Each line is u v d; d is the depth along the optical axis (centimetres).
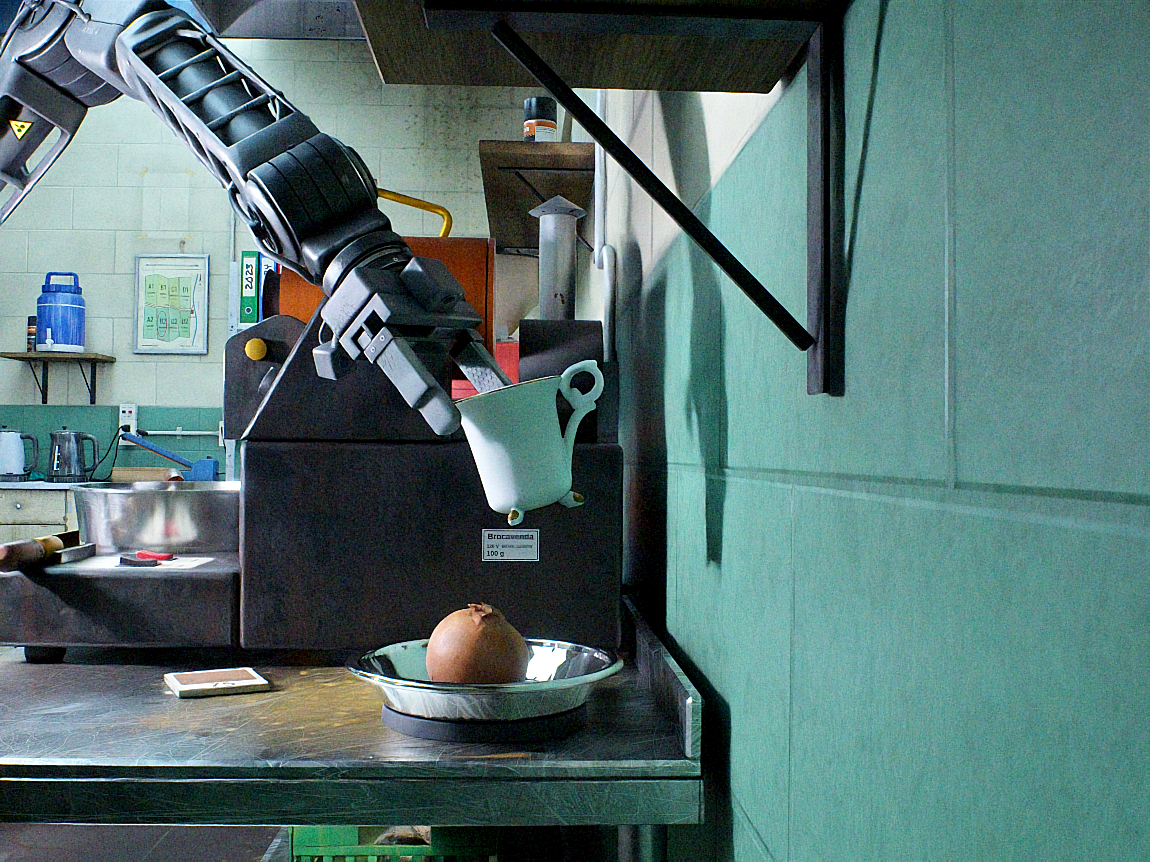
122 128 508.1
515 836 218.2
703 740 70.2
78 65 112.3
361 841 211.2
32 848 276.7
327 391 98.7
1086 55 26.1
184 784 68.3
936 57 35.9
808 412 51.8
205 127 88.7
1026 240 29.4
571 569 99.7
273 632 98.3
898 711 39.0
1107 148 25.2
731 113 71.6
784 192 56.9
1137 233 23.9
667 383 101.8
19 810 67.7
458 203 515.4
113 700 84.4
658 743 74.2
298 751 71.1
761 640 61.2
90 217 506.5
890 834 39.5
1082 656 26.1
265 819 68.5
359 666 76.9
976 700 32.3
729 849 69.5
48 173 505.9
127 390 505.7
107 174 507.3
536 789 69.4
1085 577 26.1
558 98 47.0
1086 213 26.2
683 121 93.1
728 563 71.2
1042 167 28.5
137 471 473.1
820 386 46.4
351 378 98.8
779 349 57.8
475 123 516.6
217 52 98.6
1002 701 30.5
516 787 69.3
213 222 509.4
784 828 55.3
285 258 82.5
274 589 98.3
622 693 89.7
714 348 77.3
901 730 38.6
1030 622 28.9
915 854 37.0
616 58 52.7
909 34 38.4
